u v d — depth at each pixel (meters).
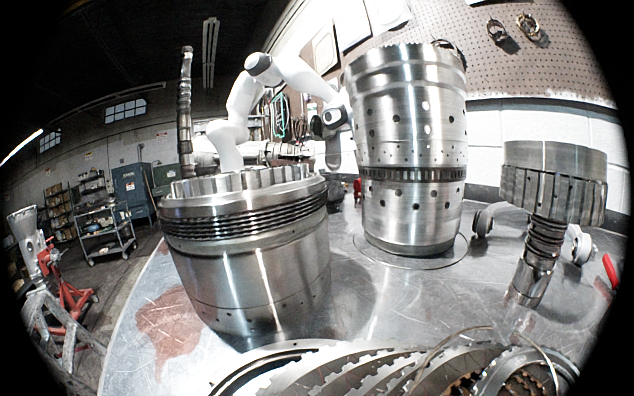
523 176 0.104
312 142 1.601
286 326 0.180
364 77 0.269
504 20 0.197
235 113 0.705
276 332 0.175
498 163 0.466
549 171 0.071
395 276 0.260
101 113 2.576
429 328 0.151
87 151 2.511
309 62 1.329
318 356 0.121
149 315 0.168
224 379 0.100
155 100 3.573
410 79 0.219
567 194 0.054
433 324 0.155
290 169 0.189
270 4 1.853
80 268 1.243
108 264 1.605
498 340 0.094
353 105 0.339
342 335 0.169
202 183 0.152
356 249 0.364
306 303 0.194
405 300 0.205
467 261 0.249
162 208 0.143
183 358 0.121
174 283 0.257
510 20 0.174
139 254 2.067
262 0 1.898
